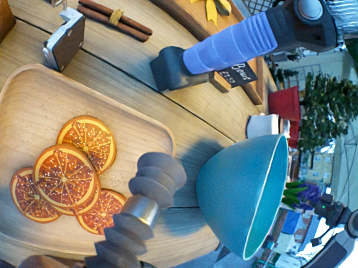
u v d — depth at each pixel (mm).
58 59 78
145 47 159
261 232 162
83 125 110
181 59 134
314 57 1679
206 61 115
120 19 121
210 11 234
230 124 277
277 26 57
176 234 192
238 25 79
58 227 89
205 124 227
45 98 91
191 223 212
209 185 154
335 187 1998
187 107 202
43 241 71
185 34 201
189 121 204
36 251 67
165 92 178
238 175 122
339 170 2062
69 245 88
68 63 104
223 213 117
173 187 51
